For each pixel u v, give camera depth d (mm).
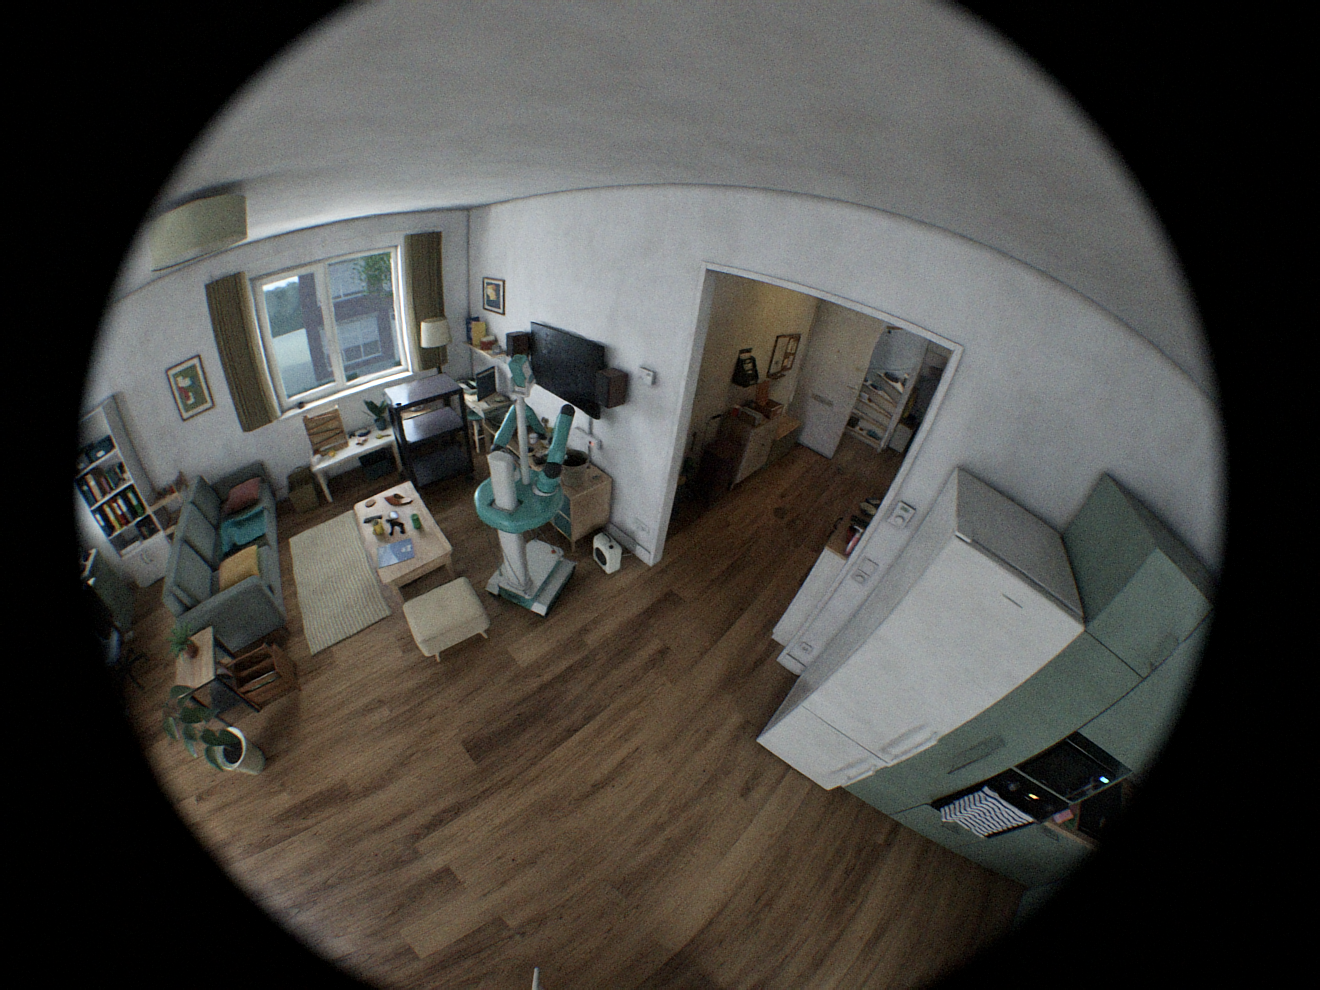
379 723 1619
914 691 1068
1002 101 162
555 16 230
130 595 1108
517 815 1421
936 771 1101
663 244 1822
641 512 2891
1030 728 743
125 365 869
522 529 1991
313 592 2186
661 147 949
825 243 1281
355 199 1381
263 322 2064
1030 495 1037
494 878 1094
